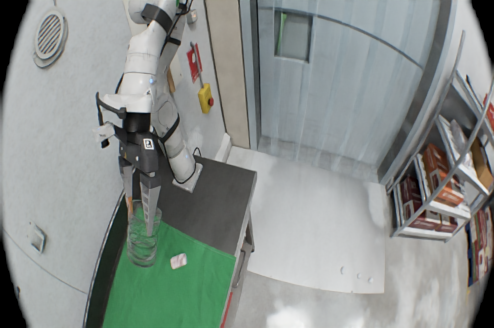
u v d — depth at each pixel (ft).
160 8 0.643
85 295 1.201
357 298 3.549
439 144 2.811
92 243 1.493
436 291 2.436
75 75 0.995
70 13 0.606
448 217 2.694
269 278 4.229
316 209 5.054
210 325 1.431
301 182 5.558
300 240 4.650
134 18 0.660
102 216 1.712
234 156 6.284
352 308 3.444
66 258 0.977
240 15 3.389
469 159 1.148
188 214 2.075
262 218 5.081
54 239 0.813
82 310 1.065
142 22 0.714
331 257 4.282
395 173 4.529
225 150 5.928
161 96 1.422
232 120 5.656
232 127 5.878
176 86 3.082
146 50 0.695
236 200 2.133
